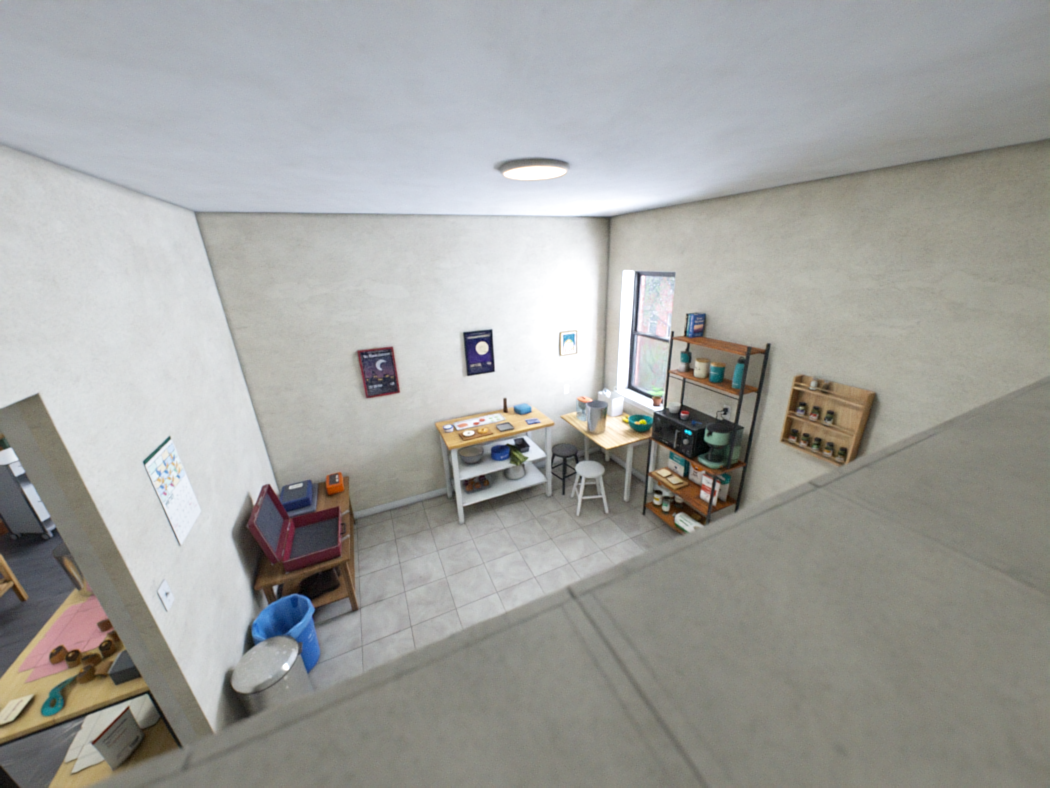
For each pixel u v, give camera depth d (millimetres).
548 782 244
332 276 3121
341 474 3539
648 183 2219
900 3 638
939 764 244
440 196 2420
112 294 1574
